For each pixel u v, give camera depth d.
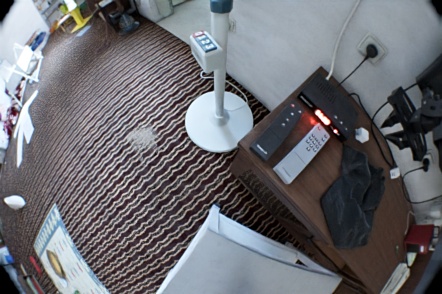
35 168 0.764
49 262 0.460
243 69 0.860
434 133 0.058
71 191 0.757
